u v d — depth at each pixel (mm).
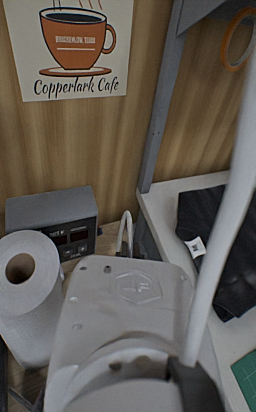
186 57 511
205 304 72
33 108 442
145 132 593
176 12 403
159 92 491
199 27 481
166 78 463
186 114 614
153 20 435
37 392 442
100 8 387
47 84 425
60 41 392
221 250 64
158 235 582
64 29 384
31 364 436
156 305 132
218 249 64
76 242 474
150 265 179
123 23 416
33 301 317
